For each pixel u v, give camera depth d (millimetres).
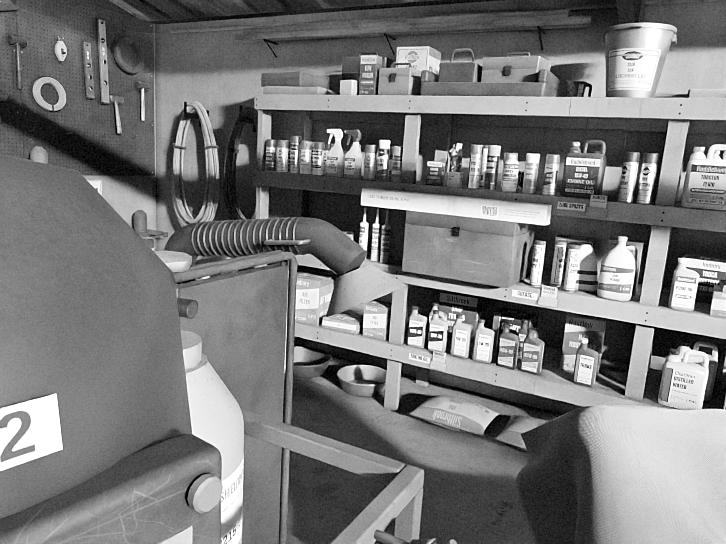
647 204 2659
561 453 1433
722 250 3047
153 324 206
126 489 173
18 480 158
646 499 1252
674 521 1231
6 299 161
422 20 3503
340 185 3415
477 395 3819
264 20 4217
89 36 4228
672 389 2737
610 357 3396
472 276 2997
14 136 3870
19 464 158
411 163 3219
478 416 3222
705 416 1394
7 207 178
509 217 2862
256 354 1468
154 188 4980
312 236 1588
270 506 1629
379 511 626
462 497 2649
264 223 1671
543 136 3398
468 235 2976
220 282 1311
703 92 2528
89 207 213
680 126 2573
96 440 178
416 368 4028
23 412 155
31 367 159
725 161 2511
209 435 666
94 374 177
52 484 166
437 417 3243
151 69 4741
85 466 175
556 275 3029
